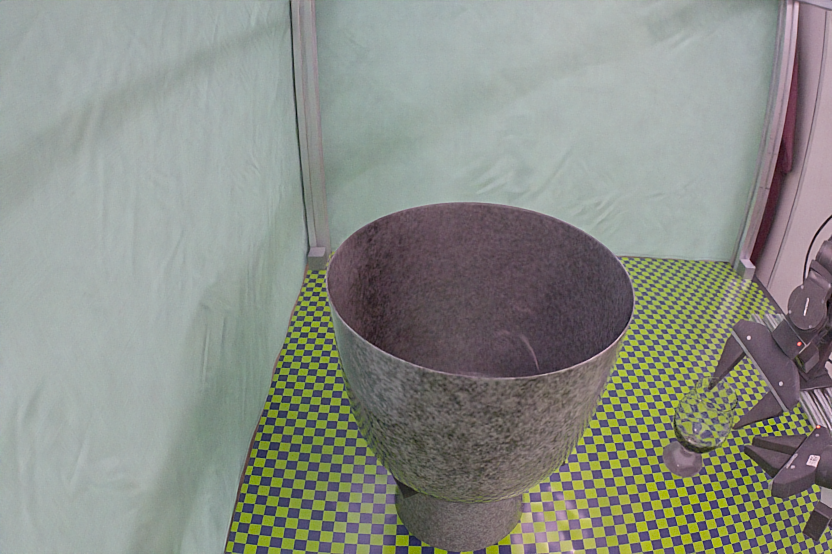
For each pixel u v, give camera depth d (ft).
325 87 3.274
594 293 1.779
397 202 3.774
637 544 1.960
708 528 1.965
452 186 3.691
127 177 1.313
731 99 3.122
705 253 3.922
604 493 2.210
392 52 3.140
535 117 3.355
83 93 1.020
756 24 2.750
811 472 1.460
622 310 1.559
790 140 3.945
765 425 2.440
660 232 3.818
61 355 1.009
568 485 2.265
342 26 3.023
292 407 2.691
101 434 1.166
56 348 0.989
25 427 0.853
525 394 1.217
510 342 2.183
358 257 1.799
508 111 3.357
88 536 1.032
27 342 0.882
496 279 2.092
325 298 3.500
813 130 3.704
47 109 0.878
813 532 1.455
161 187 1.537
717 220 3.739
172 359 1.650
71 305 1.050
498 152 3.529
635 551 1.932
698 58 2.980
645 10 2.834
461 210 1.953
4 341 0.802
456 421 1.286
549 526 2.088
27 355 0.881
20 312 0.857
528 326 2.115
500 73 3.196
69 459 1.011
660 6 2.804
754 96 3.088
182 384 1.724
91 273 1.143
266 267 2.757
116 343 1.271
